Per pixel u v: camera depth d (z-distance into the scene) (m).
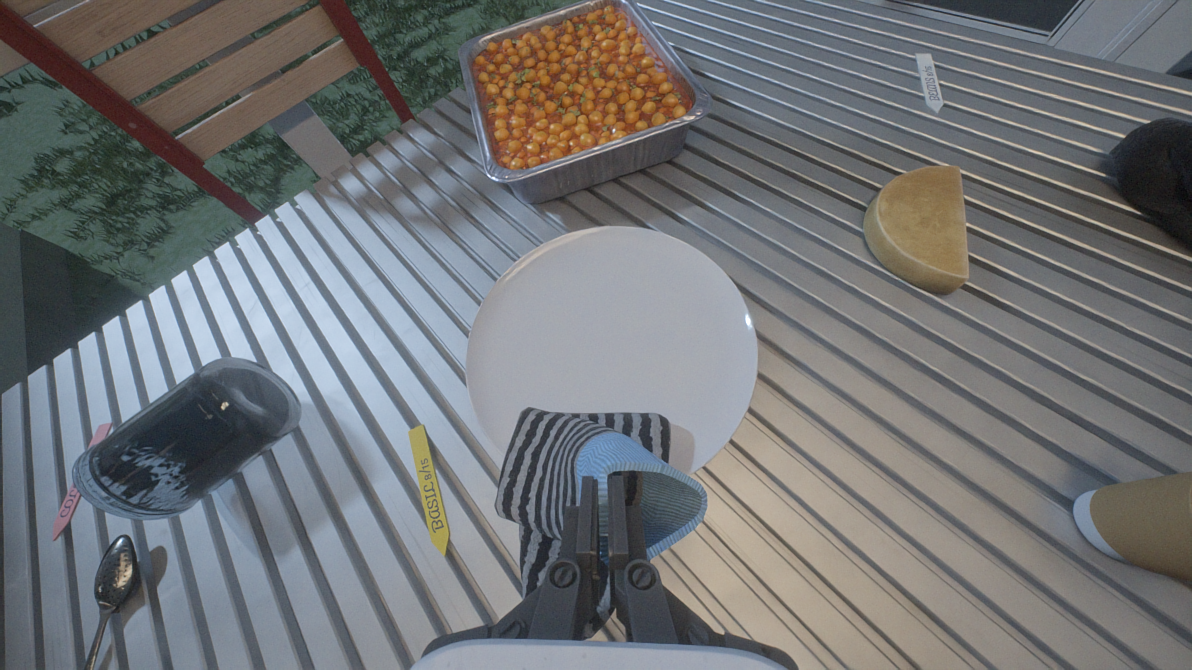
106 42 0.551
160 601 0.318
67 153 2.645
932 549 0.253
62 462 0.406
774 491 0.293
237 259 0.502
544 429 0.292
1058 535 0.246
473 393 0.339
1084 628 0.234
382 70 0.790
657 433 0.283
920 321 0.323
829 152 0.423
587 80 0.464
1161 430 0.263
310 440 0.364
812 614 0.248
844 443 0.301
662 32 0.584
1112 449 0.262
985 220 0.355
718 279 0.354
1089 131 0.387
